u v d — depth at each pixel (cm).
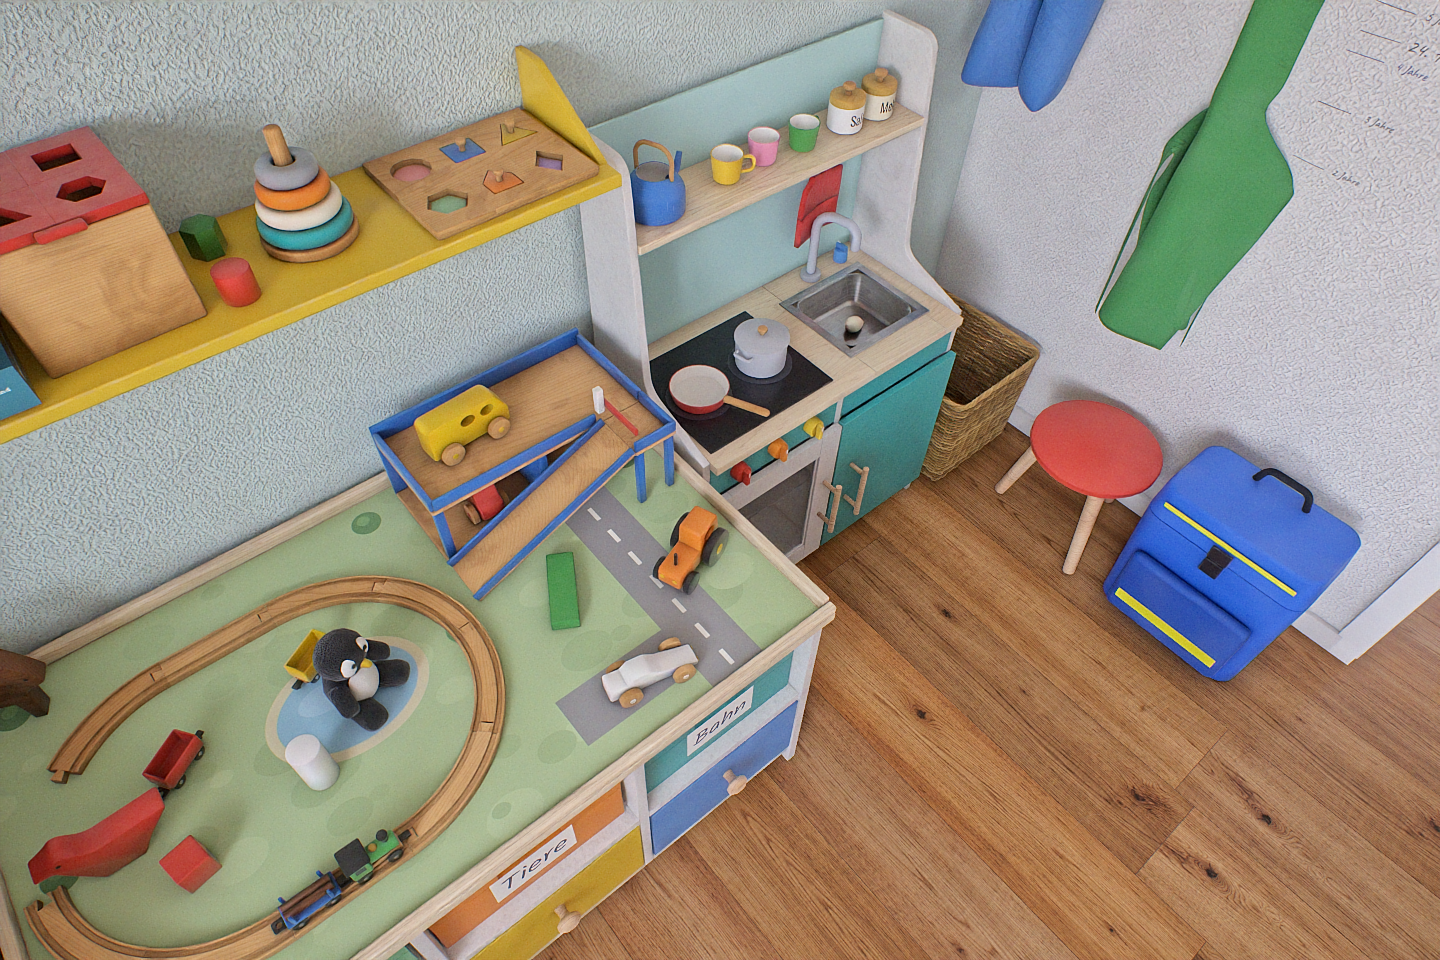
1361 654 185.2
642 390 148.8
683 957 147.6
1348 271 150.1
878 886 155.5
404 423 132.8
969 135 195.1
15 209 78.5
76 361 85.4
